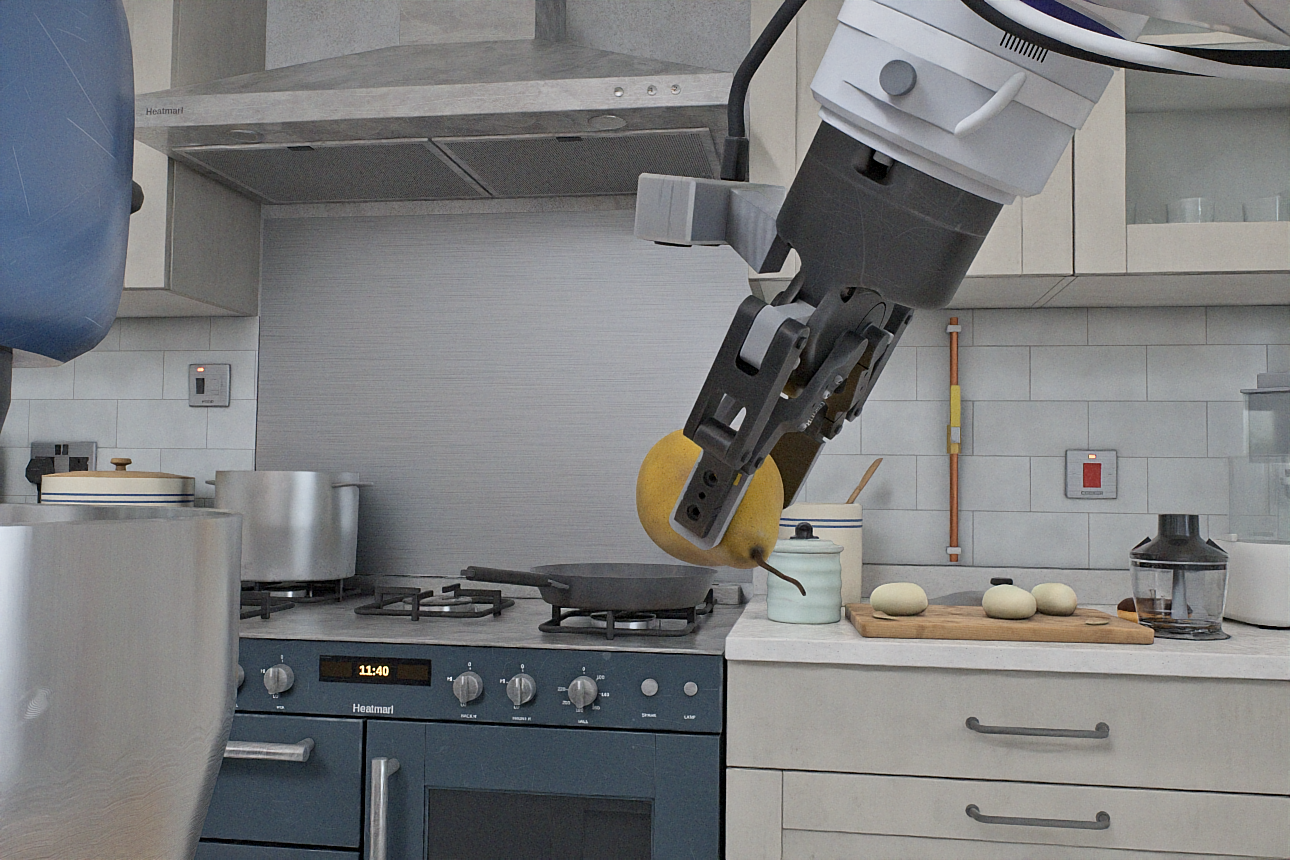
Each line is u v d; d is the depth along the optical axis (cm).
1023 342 205.1
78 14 27.2
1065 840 143.9
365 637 157.3
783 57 181.7
